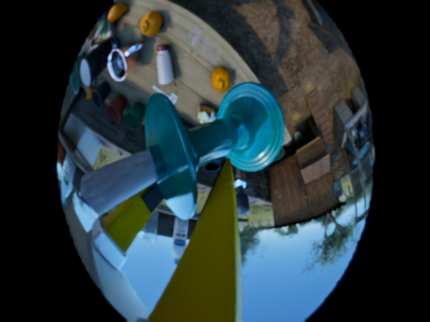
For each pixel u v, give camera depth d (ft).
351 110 1.838
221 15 1.895
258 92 0.331
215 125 0.202
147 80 1.037
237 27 2.136
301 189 3.643
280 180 4.762
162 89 1.160
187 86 1.149
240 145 0.314
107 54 0.437
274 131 0.333
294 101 3.684
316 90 2.814
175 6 0.472
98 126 1.061
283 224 3.883
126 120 1.196
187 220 1.434
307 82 2.836
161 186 0.165
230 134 0.222
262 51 2.569
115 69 0.619
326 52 1.444
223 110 0.448
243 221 1.922
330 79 2.140
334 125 3.572
